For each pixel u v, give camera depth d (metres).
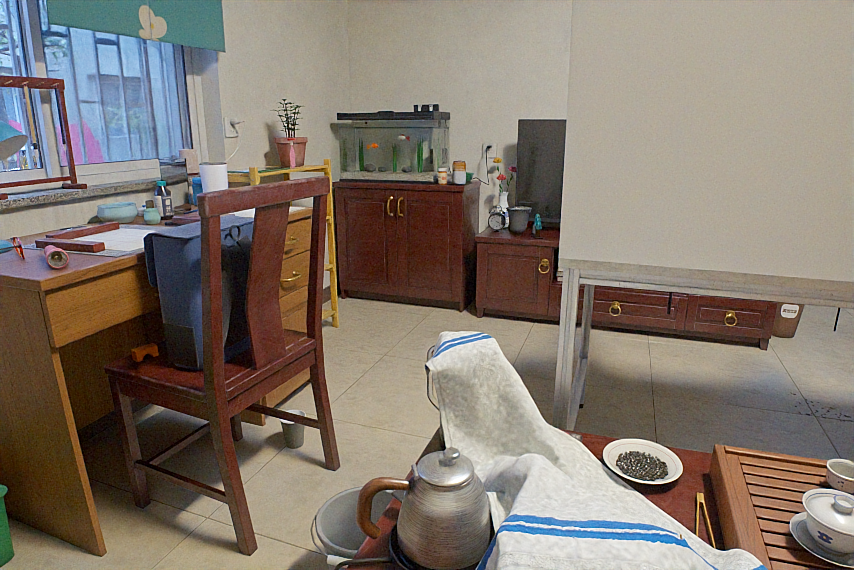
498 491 0.806
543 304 2.875
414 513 0.718
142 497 1.484
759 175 0.922
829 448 1.755
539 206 2.981
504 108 3.091
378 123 3.379
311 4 2.883
